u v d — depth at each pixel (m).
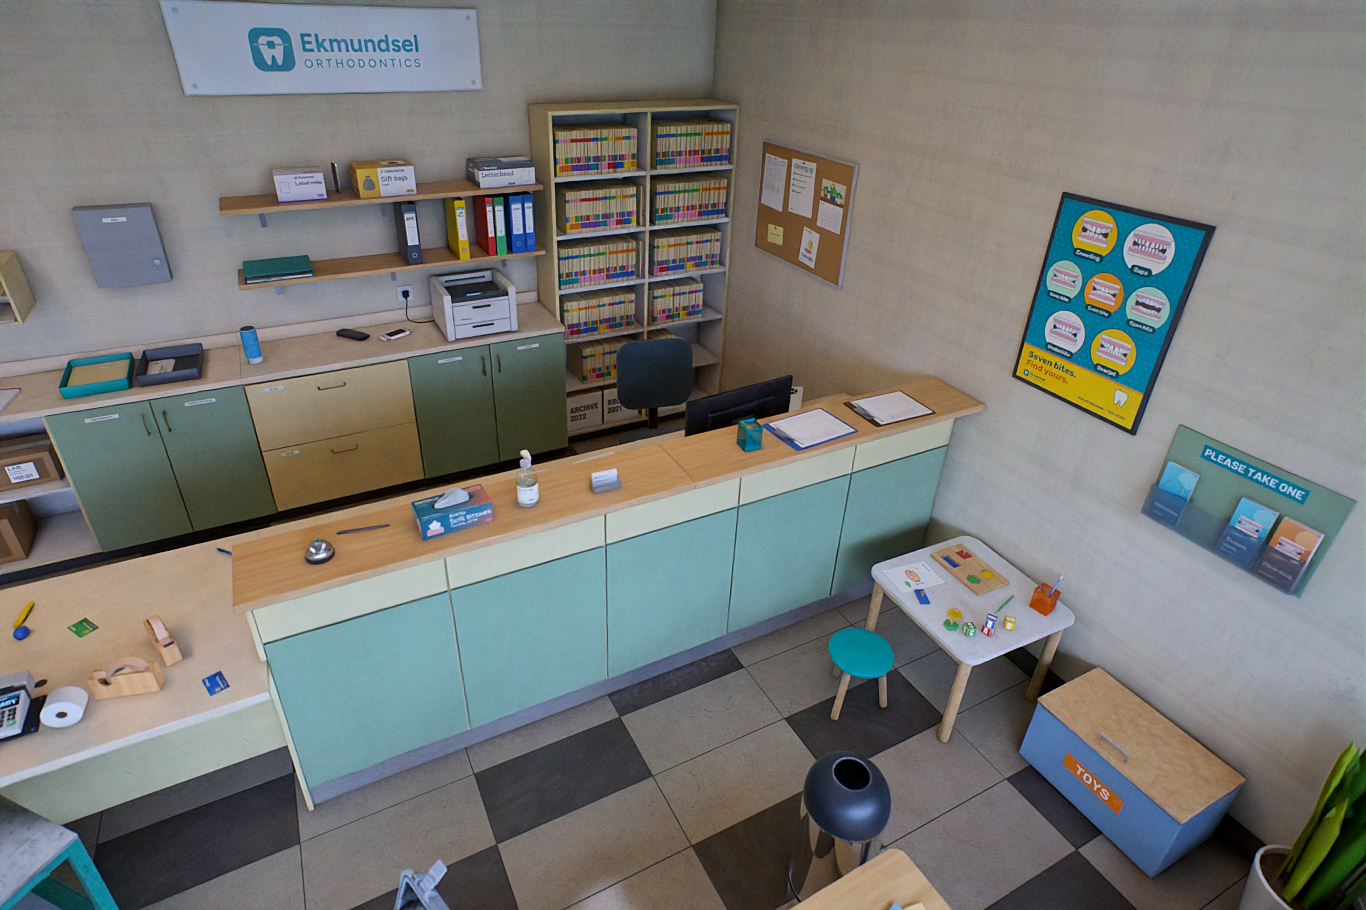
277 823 2.654
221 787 2.769
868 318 3.812
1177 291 2.446
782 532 3.215
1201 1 2.247
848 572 3.572
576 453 4.887
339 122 3.811
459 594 2.571
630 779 2.841
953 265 3.259
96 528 3.694
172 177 3.595
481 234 4.254
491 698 2.860
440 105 3.992
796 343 4.407
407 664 2.602
